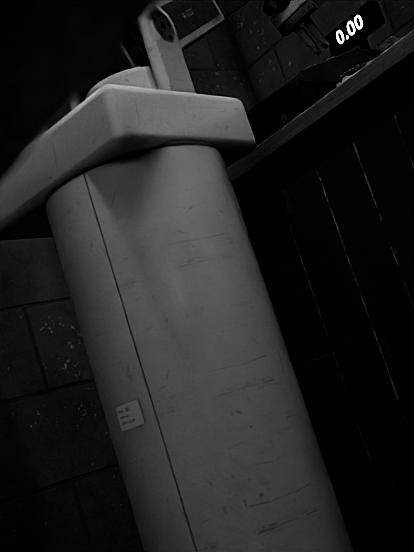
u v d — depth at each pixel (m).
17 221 1.263
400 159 1.478
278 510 1.053
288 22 1.980
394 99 1.471
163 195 1.124
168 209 1.121
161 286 1.098
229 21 2.683
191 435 1.064
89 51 0.206
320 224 1.650
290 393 1.131
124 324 1.107
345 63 1.867
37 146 1.204
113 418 1.137
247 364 1.096
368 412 1.617
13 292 1.984
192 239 1.118
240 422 1.069
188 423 1.067
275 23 1.989
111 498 1.948
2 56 0.195
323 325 1.680
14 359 1.931
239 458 1.058
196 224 1.127
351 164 1.567
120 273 1.113
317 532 1.070
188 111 1.196
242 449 1.061
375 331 1.576
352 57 1.887
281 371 1.132
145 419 1.089
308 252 1.686
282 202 1.717
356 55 1.897
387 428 1.585
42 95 0.221
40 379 1.949
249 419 1.074
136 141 1.107
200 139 1.194
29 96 0.219
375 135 1.515
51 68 0.208
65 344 2.012
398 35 2.182
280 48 2.522
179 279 1.100
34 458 1.881
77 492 1.909
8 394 1.897
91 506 1.916
